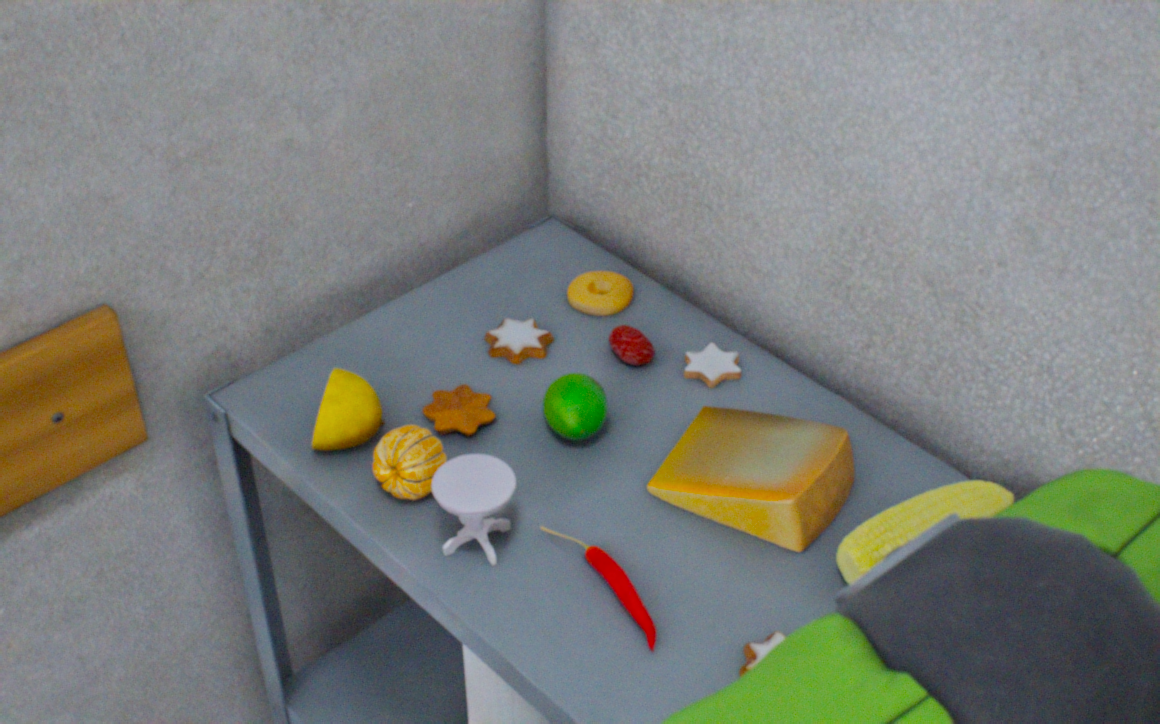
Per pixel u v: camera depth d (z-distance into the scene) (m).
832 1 1.149
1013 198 1.106
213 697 1.576
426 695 1.572
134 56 1.141
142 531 1.389
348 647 1.619
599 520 1.203
